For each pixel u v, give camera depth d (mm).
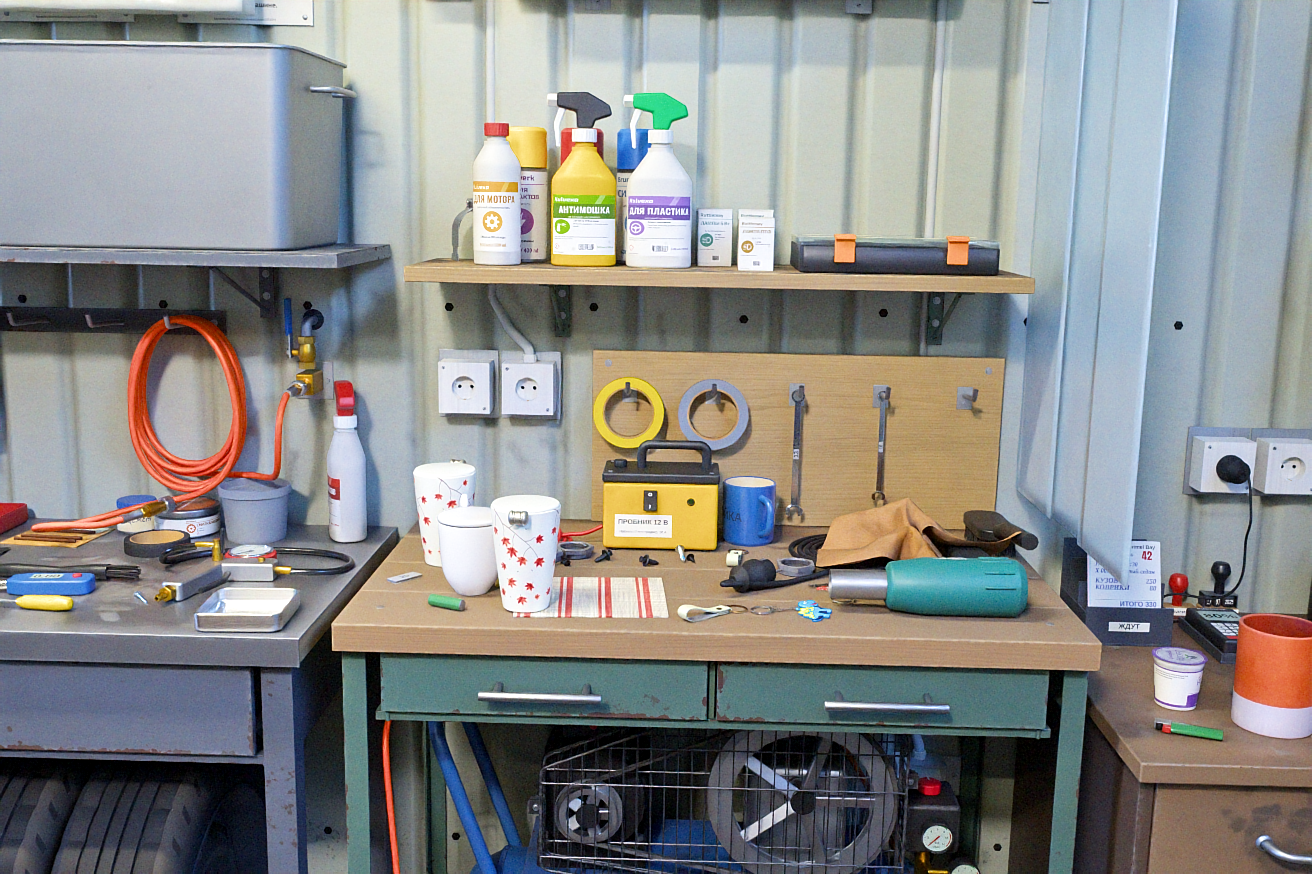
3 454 2148
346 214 2062
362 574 1920
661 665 1615
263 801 2101
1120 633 1947
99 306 2087
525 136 1918
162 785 1800
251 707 1640
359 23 1997
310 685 1737
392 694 1631
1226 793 1576
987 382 2050
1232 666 1872
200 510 2039
